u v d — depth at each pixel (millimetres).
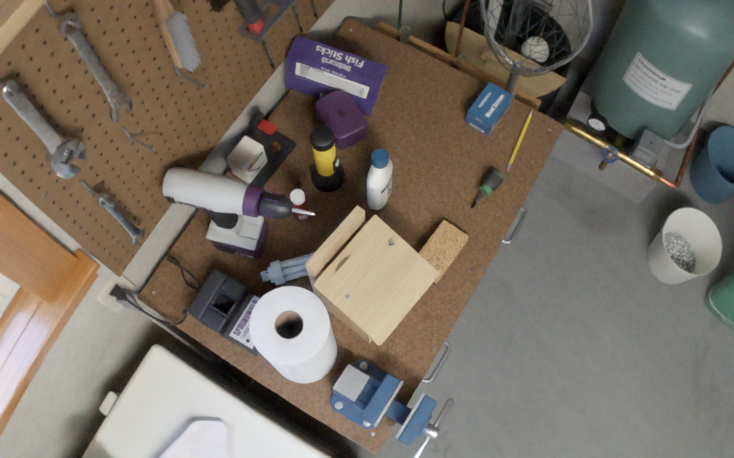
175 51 853
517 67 1318
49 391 1094
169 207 1163
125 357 1352
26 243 818
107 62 785
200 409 1200
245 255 1239
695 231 2118
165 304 1223
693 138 2024
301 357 959
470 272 1245
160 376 1222
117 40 778
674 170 2324
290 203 1039
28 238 818
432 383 2053
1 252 771
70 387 1169
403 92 1388
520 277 2177
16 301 945
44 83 690
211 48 1006
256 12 1003
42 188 789
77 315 1078
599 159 2182
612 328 2110
